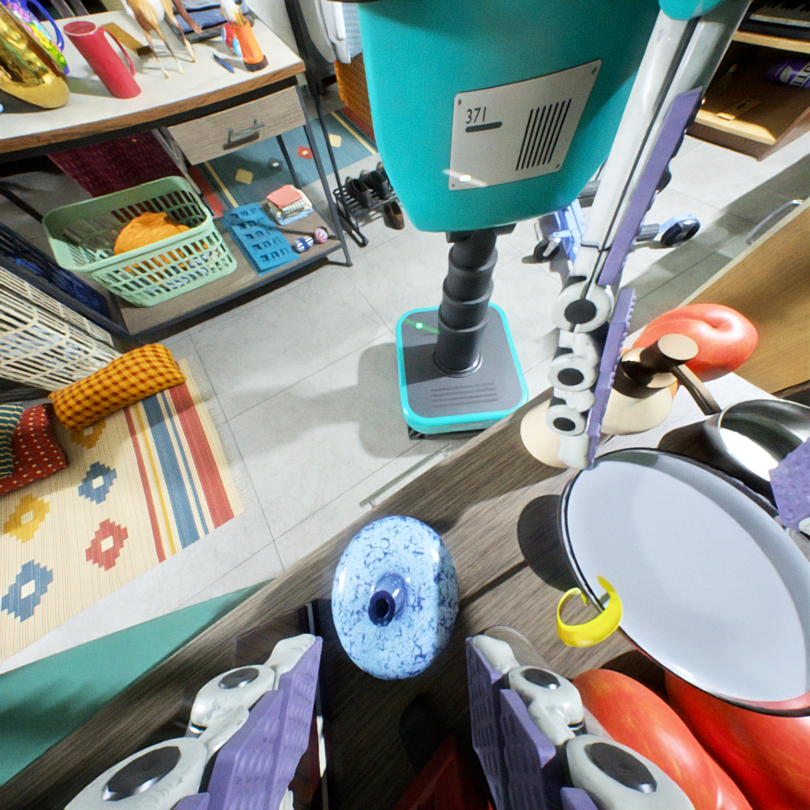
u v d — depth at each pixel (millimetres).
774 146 1696
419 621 197
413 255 1705
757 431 318
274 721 65
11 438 1243
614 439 324
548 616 264
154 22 940
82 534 1165
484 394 1024
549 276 1556
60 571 1120
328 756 235
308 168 2127
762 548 165
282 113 1101
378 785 234
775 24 1594
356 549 221
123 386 1291
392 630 195
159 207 1587
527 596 270
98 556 1128
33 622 1065
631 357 192
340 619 205
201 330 1565
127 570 1100
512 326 1438
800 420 304
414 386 1059
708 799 176
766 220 1007
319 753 225
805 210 926
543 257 1579
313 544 1082
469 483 314
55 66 902
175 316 1404
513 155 444
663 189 1683
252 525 1128
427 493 313
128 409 1382
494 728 73
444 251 1700
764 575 161
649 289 1466
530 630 261
